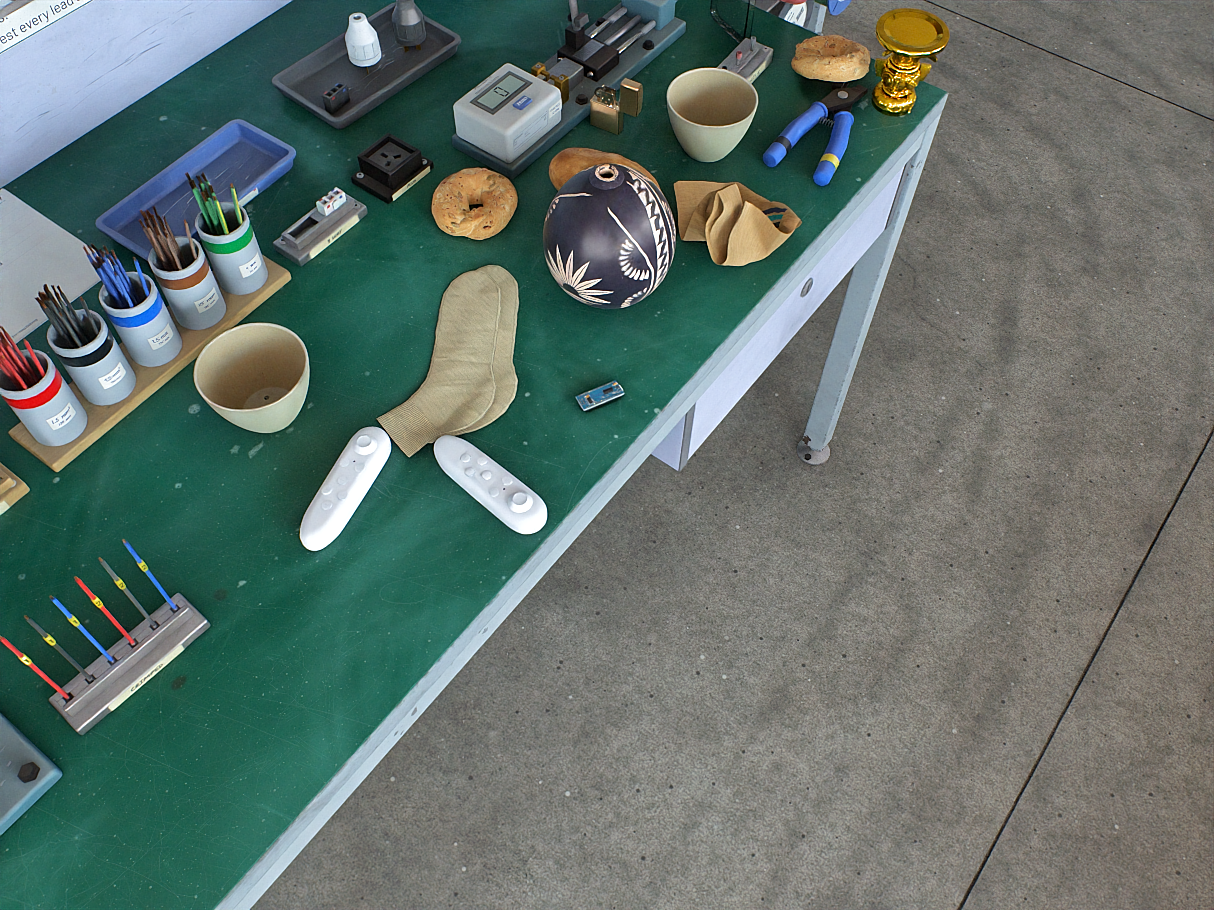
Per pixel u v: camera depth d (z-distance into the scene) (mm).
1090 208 2294
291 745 836
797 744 1637
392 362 1046
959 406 1997
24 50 1113
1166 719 1669
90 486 963
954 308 2131
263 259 1103
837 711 1667
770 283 1112
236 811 808
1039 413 1991
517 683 1684
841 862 1543
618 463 991
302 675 868
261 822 803
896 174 1316
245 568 920
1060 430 1971
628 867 1534
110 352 961
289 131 1229
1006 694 1687
